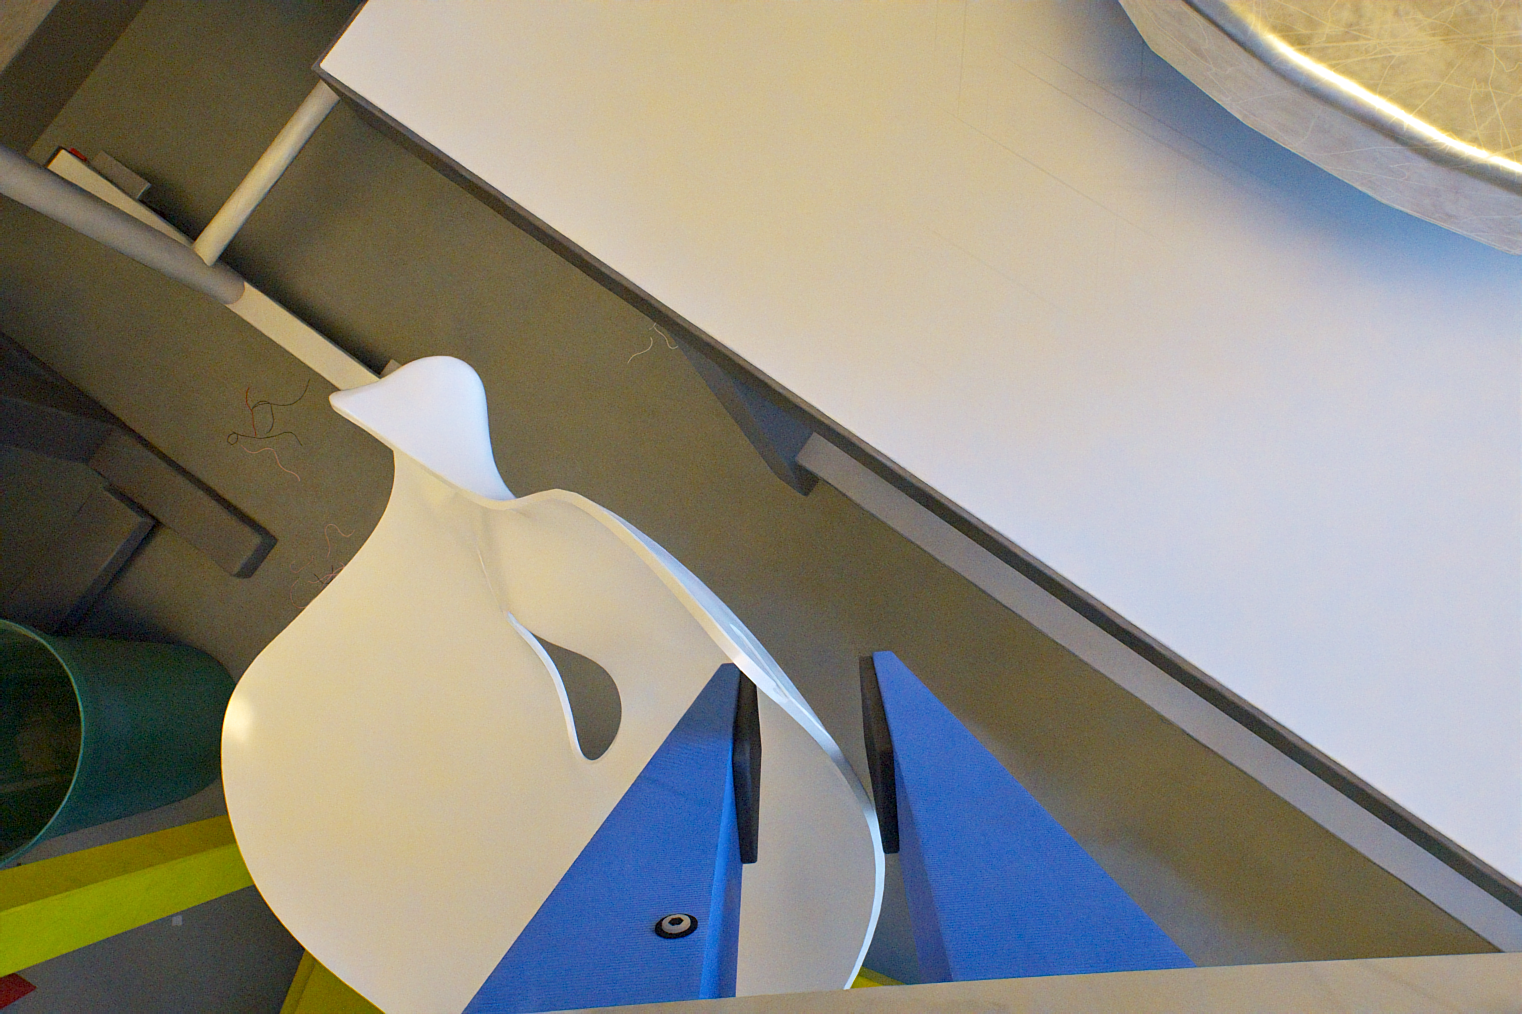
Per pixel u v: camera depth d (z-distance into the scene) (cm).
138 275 127.0
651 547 14.6
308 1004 99.0
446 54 32.0
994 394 29.1
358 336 123.5
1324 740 27.2
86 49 128.9
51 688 112.9
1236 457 28.3
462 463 19.6
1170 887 107.7
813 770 17.5
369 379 108.9
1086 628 92.3
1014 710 111.3
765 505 116.6
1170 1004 5.3
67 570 116.4
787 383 29.7
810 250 30.2
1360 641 27.5
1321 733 27.2
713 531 116.7
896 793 13.6
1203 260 29.1
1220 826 108.0
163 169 128.6
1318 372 28.4
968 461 29.0
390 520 24.7
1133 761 109.6
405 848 25.6
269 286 125.3
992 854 10.5
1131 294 29.2
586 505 15.8
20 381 113.8
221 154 128.2
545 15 31.9
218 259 114.3
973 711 111.6
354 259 124.9
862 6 31.0
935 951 10.0
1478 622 27.3
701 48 31.3
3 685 107.3
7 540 124.0
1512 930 86.3
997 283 29.6
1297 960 105.8
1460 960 5.5
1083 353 29.1
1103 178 29.7
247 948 115.2
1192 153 29.6
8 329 127.5
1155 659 29.5
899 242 30.0
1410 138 19.2
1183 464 28.4
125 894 66.3
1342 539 27.8
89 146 129.8
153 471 119.8
